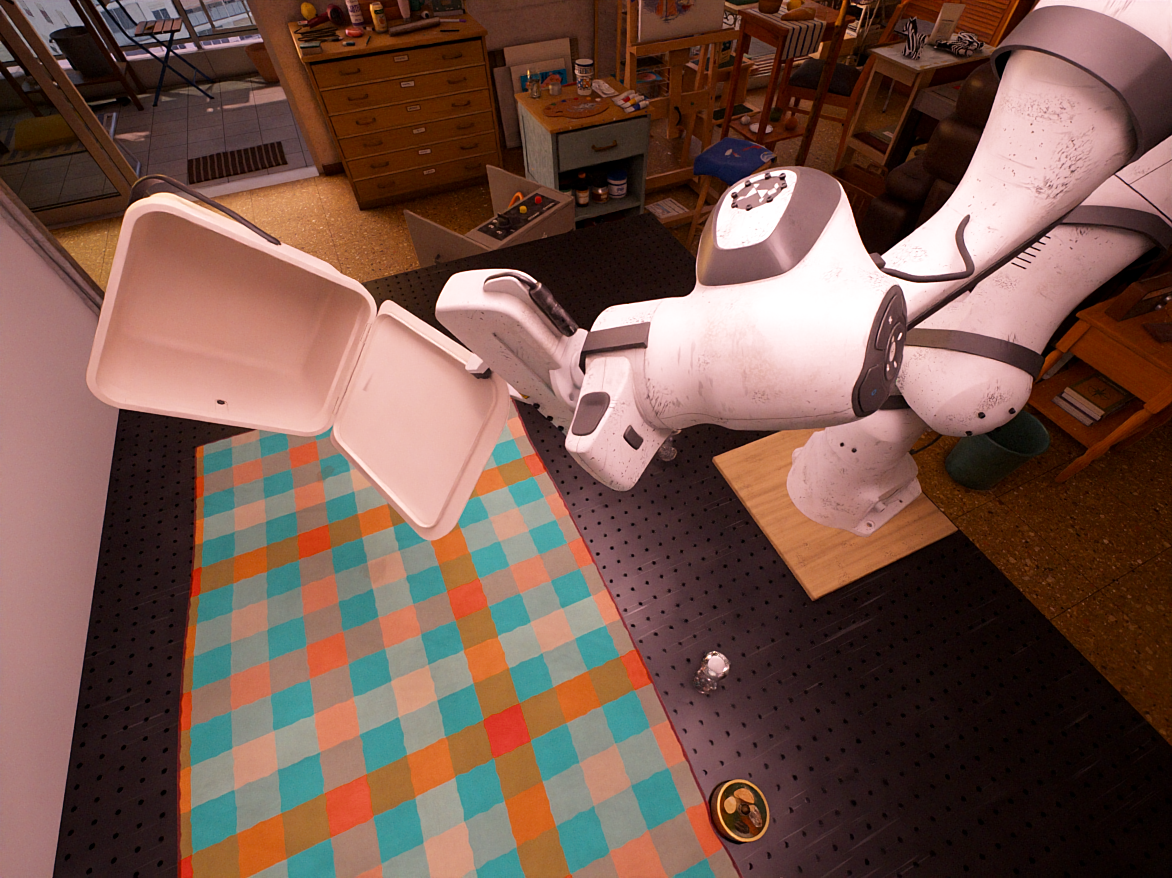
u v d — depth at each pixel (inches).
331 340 23.22
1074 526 72.68
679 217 117.01
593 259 51.46
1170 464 78.85
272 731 26.62
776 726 26.60
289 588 31.21
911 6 153.67
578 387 15.55
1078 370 80.17
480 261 51.41
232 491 35.40
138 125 155.68
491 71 133.15
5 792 22.53
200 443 37.96
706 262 12.37
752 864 23.30
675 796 24.79
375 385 20.95
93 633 29.72
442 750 26.05
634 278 49.54
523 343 13.98
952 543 32.67
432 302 47.59
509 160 140.21
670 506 34.45
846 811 24.44
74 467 33.25
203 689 27.85
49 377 33.89
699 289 12.69
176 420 39.30
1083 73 11.39
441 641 29.26
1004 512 74.11
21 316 33.35
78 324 38.75
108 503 34.94
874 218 87.54
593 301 47.49
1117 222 17.36
